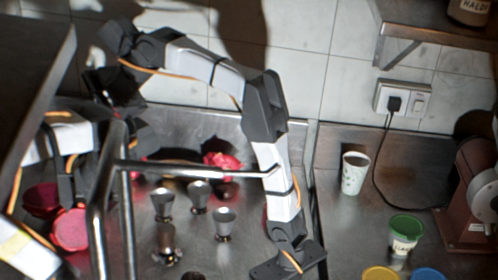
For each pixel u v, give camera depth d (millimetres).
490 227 1566
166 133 1596
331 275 1452
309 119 1694
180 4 1411
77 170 1115
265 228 1520
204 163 1657
